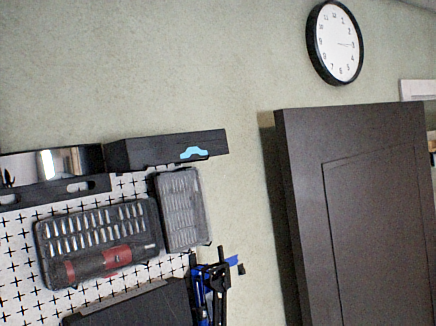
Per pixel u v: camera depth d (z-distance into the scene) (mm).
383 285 1299
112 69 784
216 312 808
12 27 659
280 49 1129
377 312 1260
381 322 1276
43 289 658
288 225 1120
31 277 663
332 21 1275
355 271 1177
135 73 818
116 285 749
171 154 720
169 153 718
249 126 1031
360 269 1199
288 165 984
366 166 1261
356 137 1225
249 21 1049
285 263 1104
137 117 816
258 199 1042
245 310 995
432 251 1621
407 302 1424
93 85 756
